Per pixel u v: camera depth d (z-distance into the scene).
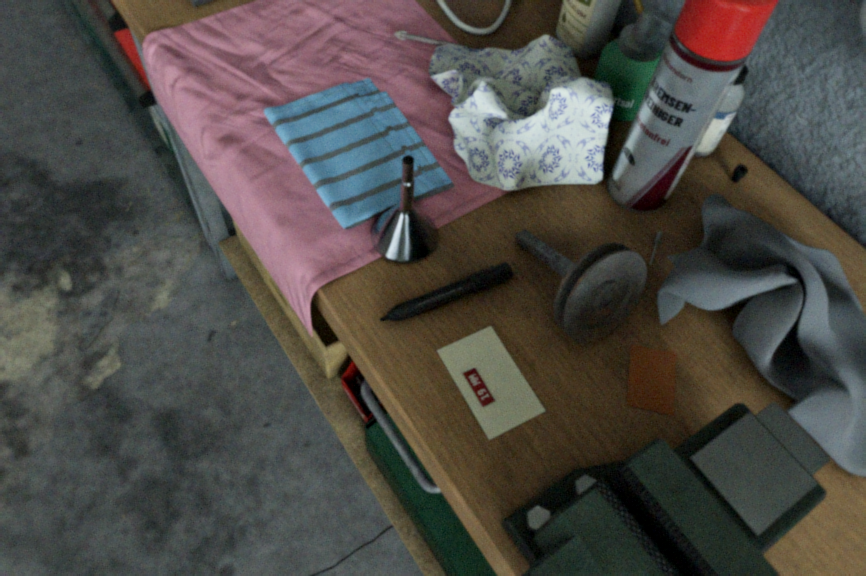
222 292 1.644
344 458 1.448
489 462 0.543
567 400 0.576
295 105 0.735
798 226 0.696
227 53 0.775
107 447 1.427
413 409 0.563
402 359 0.586
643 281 0.593
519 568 0.502
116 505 1.366
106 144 1.867
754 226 0.638
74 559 1.308
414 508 1.154
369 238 0.651
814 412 0.544
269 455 1.441
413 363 0.585
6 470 1.390
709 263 0.605
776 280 0.575
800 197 0.718
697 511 0.398
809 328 0.586
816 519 0.537
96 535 1.334
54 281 1.630
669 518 0.394
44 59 2.025
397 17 0.829
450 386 0.576
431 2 0.851
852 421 0.538
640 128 0.621
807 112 0.686
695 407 0.581
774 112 0.717
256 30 0.799
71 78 1.991
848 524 0.536
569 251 0.660
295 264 0.633
